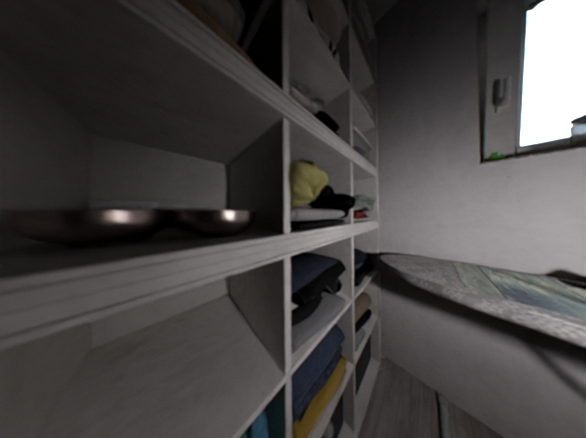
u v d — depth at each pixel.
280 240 0.248
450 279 0.403
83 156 0.292
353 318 0.497
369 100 0.753
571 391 0.410
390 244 0.755
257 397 0.231
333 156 0.456
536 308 0.281
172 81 0.193
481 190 0.531
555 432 0.427
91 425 0.202
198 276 0.159
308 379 0.335
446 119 0.599
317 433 0.341
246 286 0.405
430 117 0.637
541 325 0.264
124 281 0.120
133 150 0.364
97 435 0.192
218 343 0.327
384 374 0.688
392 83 0.748
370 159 0.749
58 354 0.230
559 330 0.251
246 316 0.405
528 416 0.460
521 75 0.553
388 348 0.763
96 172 0.323
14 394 0.167
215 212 0.194
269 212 0.306
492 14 0.570
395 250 0.738
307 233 0.303
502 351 0.496
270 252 0.232
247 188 0.400
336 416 0.475
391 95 0.752
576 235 0.405
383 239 0.781
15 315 0.089
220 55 0.179
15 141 0.168
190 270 0.154
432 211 0.632
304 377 0.336
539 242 0.446
